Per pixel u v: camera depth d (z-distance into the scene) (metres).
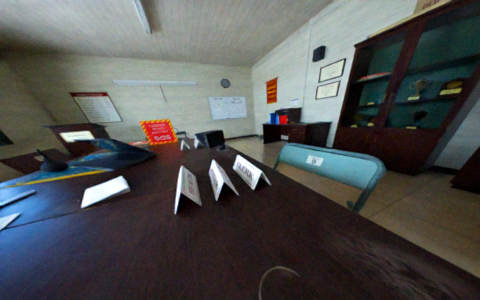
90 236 0.246
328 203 0.285
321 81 2.258
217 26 2.145
